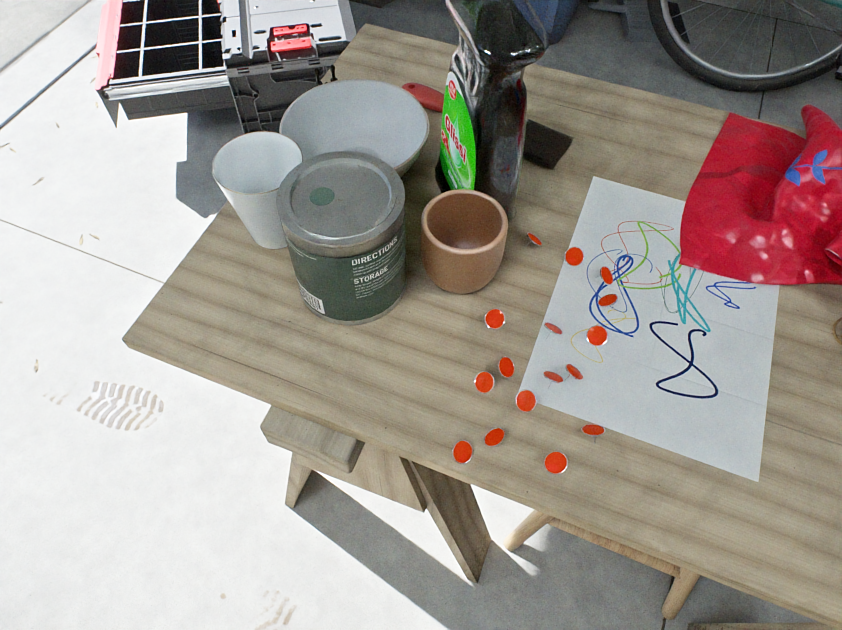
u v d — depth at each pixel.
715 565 0.474
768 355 0.574
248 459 1.283
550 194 0.685
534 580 1.155
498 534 1.200
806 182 0.631
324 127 0.713
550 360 0.571
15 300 1.502
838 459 0.520
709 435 0.531
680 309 0.602
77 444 1.301
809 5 2.072
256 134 0.596
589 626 1.112
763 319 0.595
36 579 1.156
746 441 0.528
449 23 2.126
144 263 1.562
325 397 0.552
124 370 1.397
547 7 1.915
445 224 0.608
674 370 0.565
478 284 0.579
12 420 1.331
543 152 0.699
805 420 0.539
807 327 0.591
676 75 1.970
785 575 0.470
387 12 2.163
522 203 0.678
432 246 0.547
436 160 0.715
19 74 1.980
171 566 1.169
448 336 0.586
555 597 1.139
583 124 0.748
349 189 0.527
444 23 2.126
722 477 0.511
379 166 0.535
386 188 0.527
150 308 0.604
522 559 1.175
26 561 1.174
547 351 0.577
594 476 0.512
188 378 1.386
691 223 0.660
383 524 1.211
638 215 0.668
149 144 1.800
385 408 0.546
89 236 1.611
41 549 1.186
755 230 0.624
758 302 0.606
